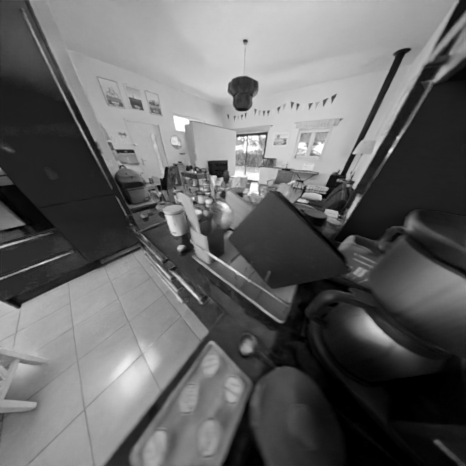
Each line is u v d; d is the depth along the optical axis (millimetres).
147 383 785
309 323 332
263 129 5081
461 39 252
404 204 432
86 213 1258
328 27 1993
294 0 1638
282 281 359
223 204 360
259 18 1900
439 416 145
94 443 604
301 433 121
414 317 135
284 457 121
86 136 1075
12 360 692
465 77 270
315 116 4034
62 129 966
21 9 658
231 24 2006
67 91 927
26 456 559
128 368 838
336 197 1812
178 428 196
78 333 990
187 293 756
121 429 643
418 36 2012
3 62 700
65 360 855
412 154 376
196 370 252
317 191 2946
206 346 277
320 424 137
